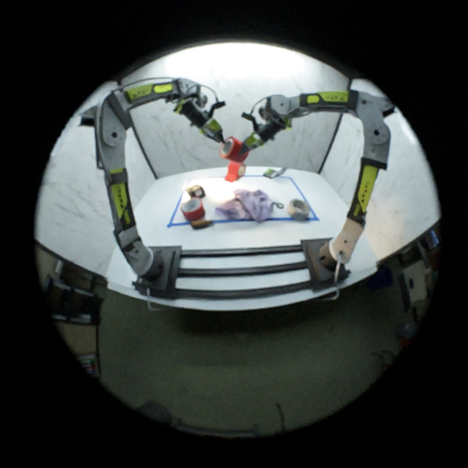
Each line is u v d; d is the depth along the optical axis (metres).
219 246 0.395
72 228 0.147
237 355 0.668
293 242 0.398
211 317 0.874
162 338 0.702
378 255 0.313
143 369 0.426
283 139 0.559
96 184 0.243
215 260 0.366
